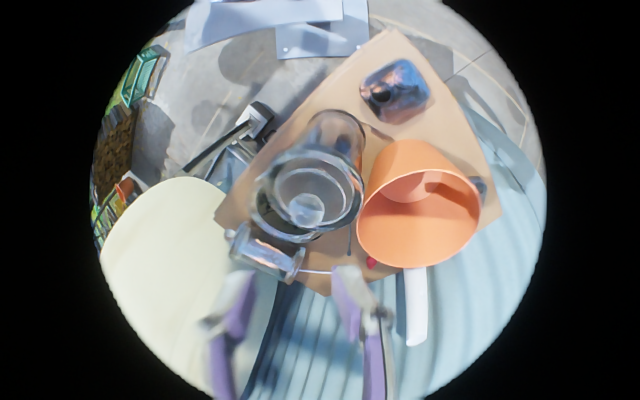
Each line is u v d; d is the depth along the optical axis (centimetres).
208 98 108.3
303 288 70.7
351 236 37.4
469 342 18.2
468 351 16.6
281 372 42.2
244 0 22.1
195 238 47.8
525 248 19.0
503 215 28.8
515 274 19.3
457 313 25.8
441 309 28.2
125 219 34.1
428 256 23.0
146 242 36.6
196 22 24.6
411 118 23.3
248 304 7.7
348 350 37.7
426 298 27.4
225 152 99.9
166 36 76.3
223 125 118.2
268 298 54.0
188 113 116.6
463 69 70.1
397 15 63.4
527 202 23.1
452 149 24.1
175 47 85.1
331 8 22.8
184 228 46.7
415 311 25.8
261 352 57.1
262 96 103.5
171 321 30.6
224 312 6.2
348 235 36.8
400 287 41.3
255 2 22.6
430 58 73.4
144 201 40.9
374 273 43.0
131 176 177.3
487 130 43.6
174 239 43.0
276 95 102.0
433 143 24.4
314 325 51.6
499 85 64.4
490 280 24.2
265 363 50.4
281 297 76.9
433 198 27.5
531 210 21.1
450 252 20.9
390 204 29.9
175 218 46.1
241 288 7.8
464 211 20.3
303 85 96.5
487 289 23.7
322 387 31.6
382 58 19.7
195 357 28.8
